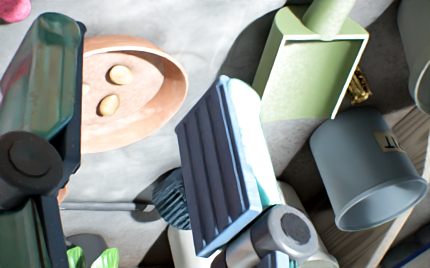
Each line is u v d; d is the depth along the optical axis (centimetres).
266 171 16.9
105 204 61.4
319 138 62.0
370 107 62.1
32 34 15.6
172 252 69.5
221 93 18.3
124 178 59.5
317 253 63.7
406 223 81.3
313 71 50.3
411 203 62.8
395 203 63.7
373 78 58.4
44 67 14.9
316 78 50.5
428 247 82.4
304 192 73.9
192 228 17.7
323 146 61.4
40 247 12.0
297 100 52.2
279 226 15.8
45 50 15.2
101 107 48.3
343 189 58.7
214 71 50.5
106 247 66.4
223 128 17.6
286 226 15.9
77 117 14.5
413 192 62.2
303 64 50.2
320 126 62.0
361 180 57.7
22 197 12.6
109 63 45.3
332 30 44.0
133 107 50.4
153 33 44.8
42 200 12.6
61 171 13.2
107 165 56.8
